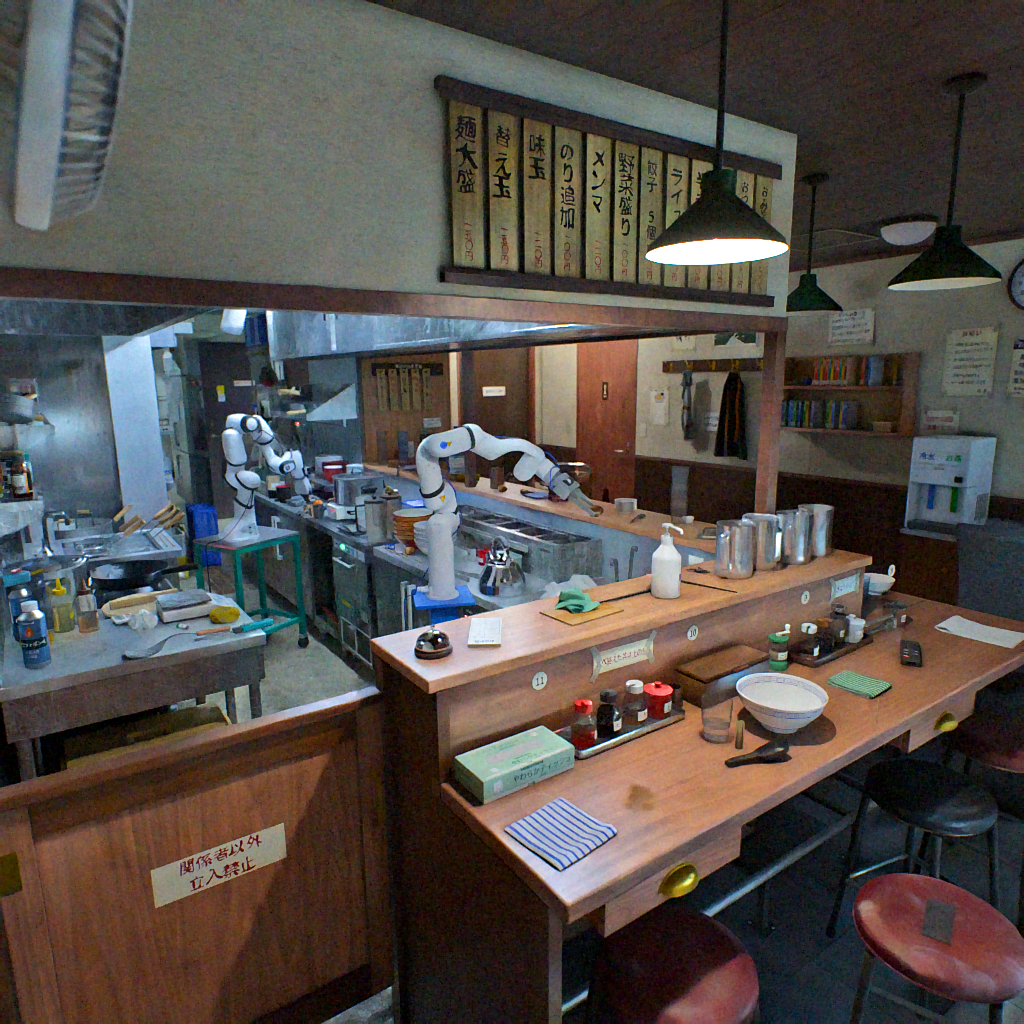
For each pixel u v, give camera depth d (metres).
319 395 5.414
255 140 1.261
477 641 1.581
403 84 1.398
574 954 2.027
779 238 1.233
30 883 1.246
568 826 1.297
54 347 4.163
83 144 1.119
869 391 4.315
